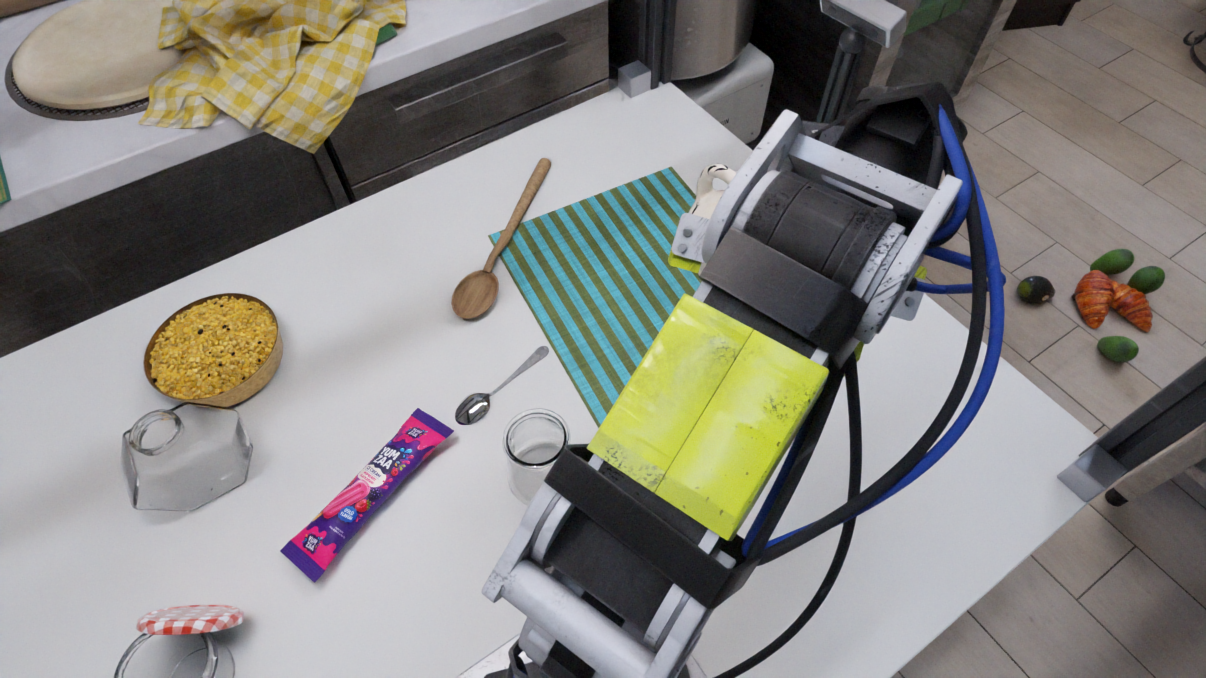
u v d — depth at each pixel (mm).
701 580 249
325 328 861
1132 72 2363
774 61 1898
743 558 309
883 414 782
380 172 1175
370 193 1194
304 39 984
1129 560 1448
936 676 1331
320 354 840
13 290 989
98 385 820
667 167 1014
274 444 773
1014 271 1886
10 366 837
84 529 722
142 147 895
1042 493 727
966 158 301
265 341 804
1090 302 1763
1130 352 1648
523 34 1143
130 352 846
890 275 263
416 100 1080
